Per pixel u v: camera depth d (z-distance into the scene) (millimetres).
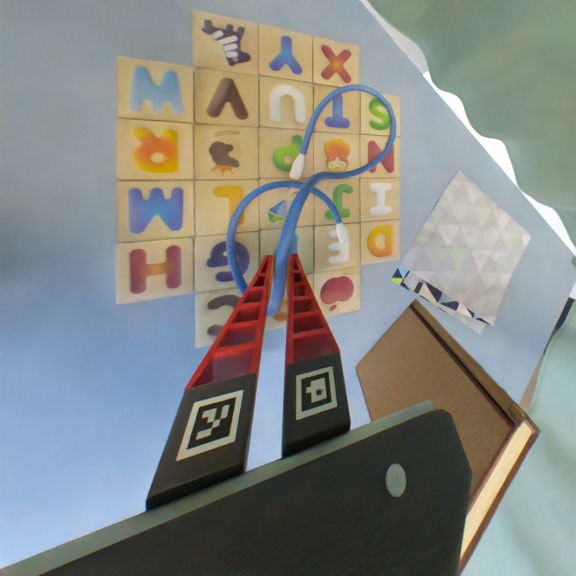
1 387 185
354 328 298
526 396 1546
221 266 235
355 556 51
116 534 52
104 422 208
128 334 214
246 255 245
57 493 198
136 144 210
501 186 397
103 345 208
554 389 411
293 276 126
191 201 225
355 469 63
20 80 187
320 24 278
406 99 324
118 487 212
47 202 194
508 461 170
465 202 361
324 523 54
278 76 254
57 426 197
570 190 334
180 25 227
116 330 211
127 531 52
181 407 69
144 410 219
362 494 59
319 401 77
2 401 185
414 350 266
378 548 53
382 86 310
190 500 58
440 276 344
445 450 71
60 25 196
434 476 65
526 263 423
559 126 288
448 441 73
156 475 57
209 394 73
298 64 263
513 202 408
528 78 258
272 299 141
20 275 188
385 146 304
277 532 52
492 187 389
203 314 230
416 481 63
